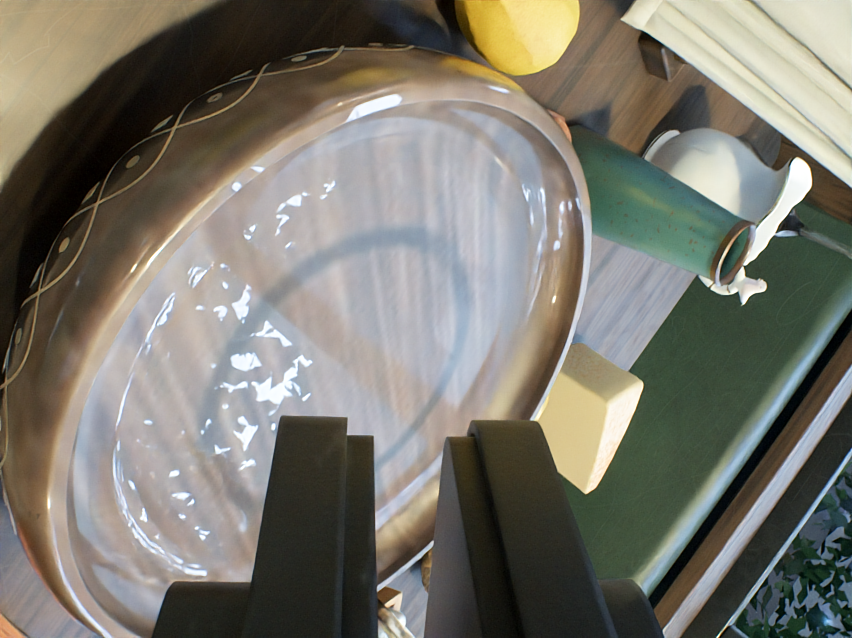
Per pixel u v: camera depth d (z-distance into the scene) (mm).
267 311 282
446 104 282
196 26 256
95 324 207
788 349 875
